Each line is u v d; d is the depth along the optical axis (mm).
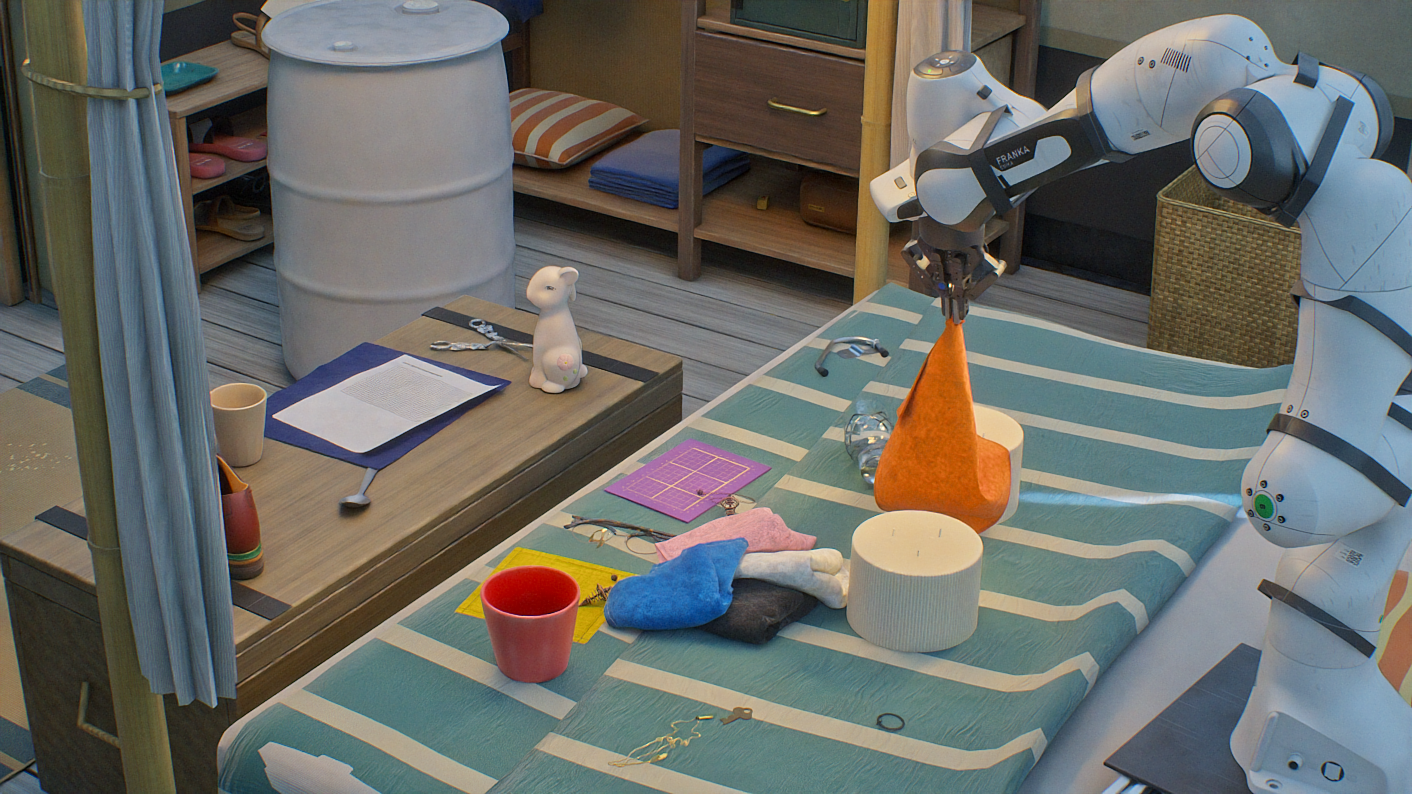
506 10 5043
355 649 2261
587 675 2222
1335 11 4143
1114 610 2267
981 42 4271
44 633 2677
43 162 1806
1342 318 1808
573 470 3021
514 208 5018
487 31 3856
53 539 2664
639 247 4806
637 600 2297
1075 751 2115
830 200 4522
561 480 2999
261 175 4793
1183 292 4054
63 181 1802
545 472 2957
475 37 3818
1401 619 2349
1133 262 4647
